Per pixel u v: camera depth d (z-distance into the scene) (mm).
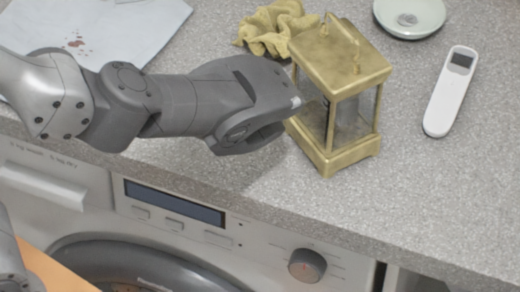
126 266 1663
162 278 1647
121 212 1631
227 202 1448
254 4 1640
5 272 1203
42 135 1101
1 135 1609
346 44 1377
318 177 1445
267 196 1424
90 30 1584
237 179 1440
